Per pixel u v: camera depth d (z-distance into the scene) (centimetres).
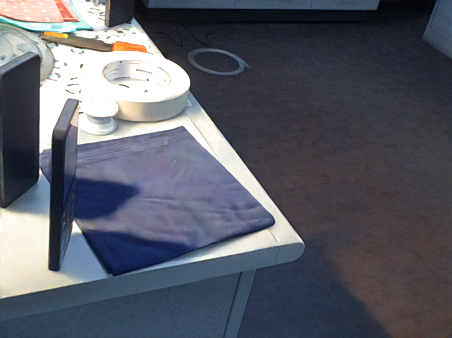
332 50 293.5
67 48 79.3
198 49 265.7
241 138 212.6
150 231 53.0
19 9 83.4
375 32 325.0
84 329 53.8
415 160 221.9
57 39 79.1
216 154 65.5
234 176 62.8
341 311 153.5
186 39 273.0
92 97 65.7
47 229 51.5
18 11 82.8
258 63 266.0
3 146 48.8
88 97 68.4
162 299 55.9
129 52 75.7
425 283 167.9
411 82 279.2
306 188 194.9
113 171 59.0
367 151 221.0
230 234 54.1
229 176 61.1
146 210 55.2
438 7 317.0
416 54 309.4
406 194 202.5
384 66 288.9
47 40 79.3
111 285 49.0
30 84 49.3
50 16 83.3
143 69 75.0
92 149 61.7
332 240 175.9
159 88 74.9
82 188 56.1
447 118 255.3
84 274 48.1
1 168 49.8
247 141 211.7
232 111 227.0
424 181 211.2
